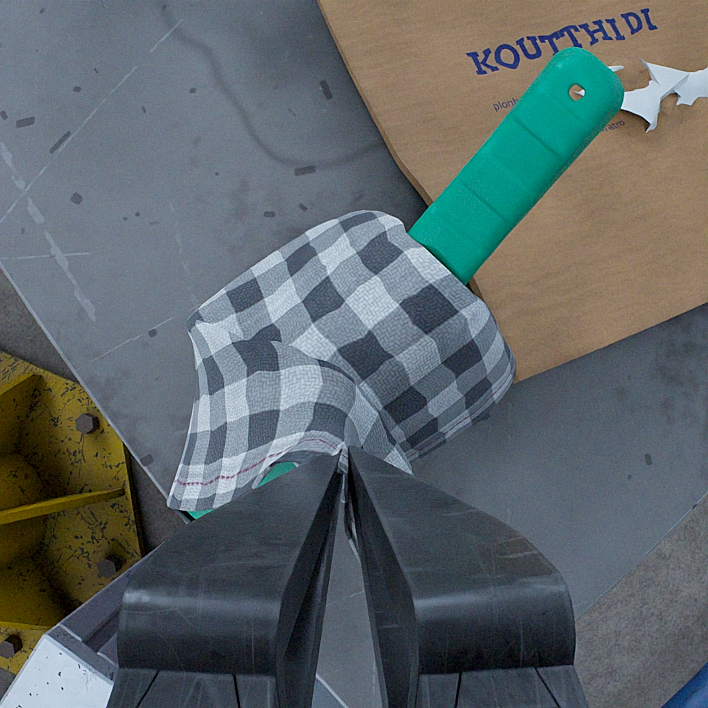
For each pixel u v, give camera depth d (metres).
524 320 0.211
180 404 0.232
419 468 0.236
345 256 0.155
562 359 0.212
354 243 0.155
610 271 0.230
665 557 1.055
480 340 0.156
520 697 0.064
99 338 0.231
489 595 0.070
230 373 0.153
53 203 0.234
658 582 1.050
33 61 0.238
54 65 0.239
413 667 0.071
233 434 0.154
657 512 0.242
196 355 0.170
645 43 0.253
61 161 0.236
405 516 0.095
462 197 0.135
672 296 0.235
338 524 0.233
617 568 0.239
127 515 0.969
